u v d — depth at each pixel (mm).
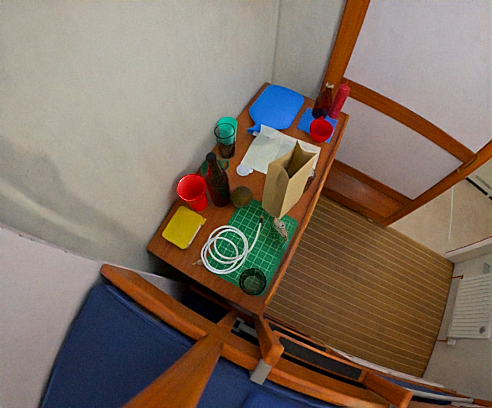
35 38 167
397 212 1503
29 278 239
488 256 1199
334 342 1431
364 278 1606
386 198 1460
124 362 324
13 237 199
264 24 736
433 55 571
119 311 361
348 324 1477
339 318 1497
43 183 301
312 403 317
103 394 293
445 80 618
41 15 151
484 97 538
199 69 563
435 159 960
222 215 793
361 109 998
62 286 315
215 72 641
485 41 364
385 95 857
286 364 407
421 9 452
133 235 651
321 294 1569
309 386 326
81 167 372
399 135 990
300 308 1534
